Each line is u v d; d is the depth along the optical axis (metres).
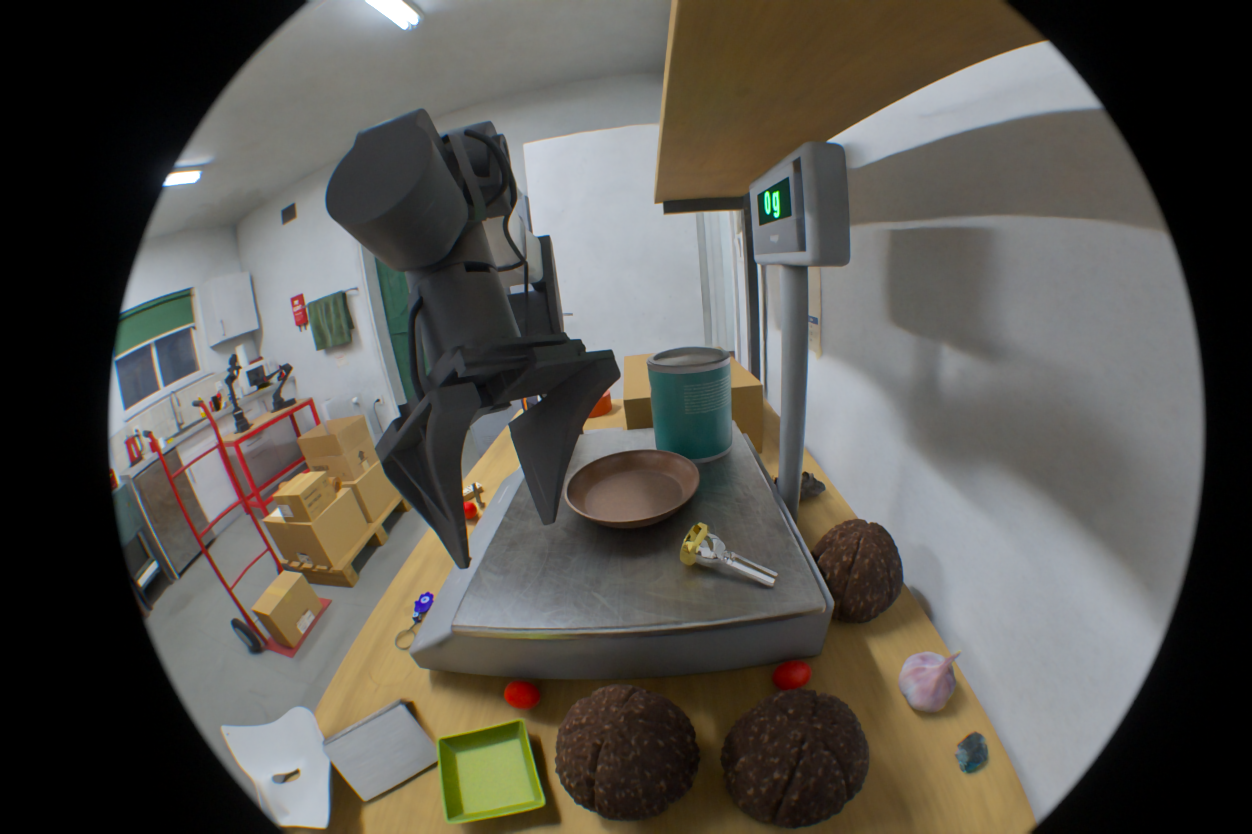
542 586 0.319
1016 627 0.220
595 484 0.462
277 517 1.480
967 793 0.157
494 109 2.247
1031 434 0.220
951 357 0.314
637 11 1.395
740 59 0.201
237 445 1.911
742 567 0.301
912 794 0.179
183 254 1.619
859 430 0.531
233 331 2.318
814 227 0.258
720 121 0.334
